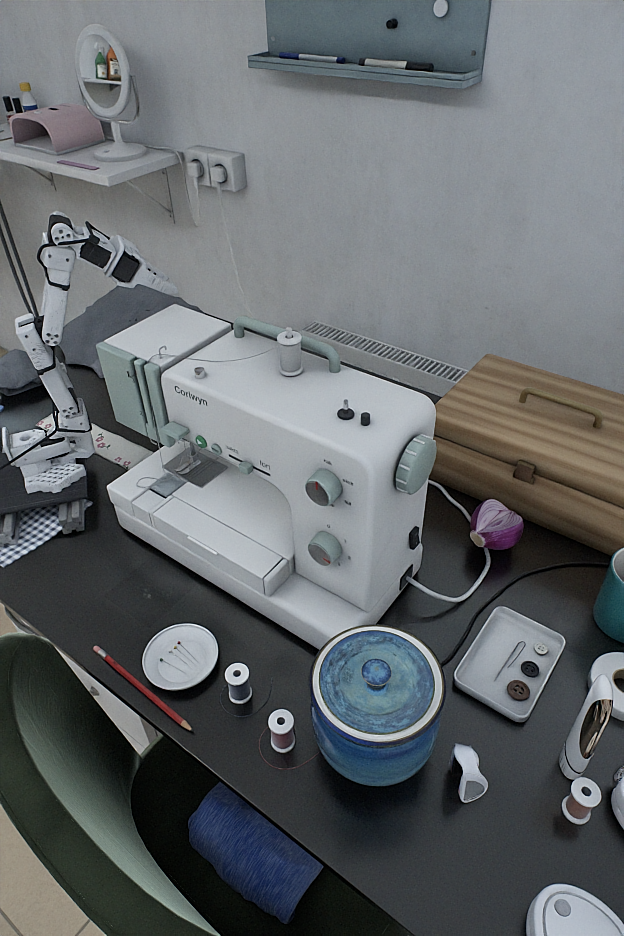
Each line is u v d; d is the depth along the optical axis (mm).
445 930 565
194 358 762
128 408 829
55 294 814
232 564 792
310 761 683
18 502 948
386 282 1427
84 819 586
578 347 1239
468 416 937
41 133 1703
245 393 702
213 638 785
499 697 731
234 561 786
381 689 612
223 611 835
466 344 1387
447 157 1195
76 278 2179
